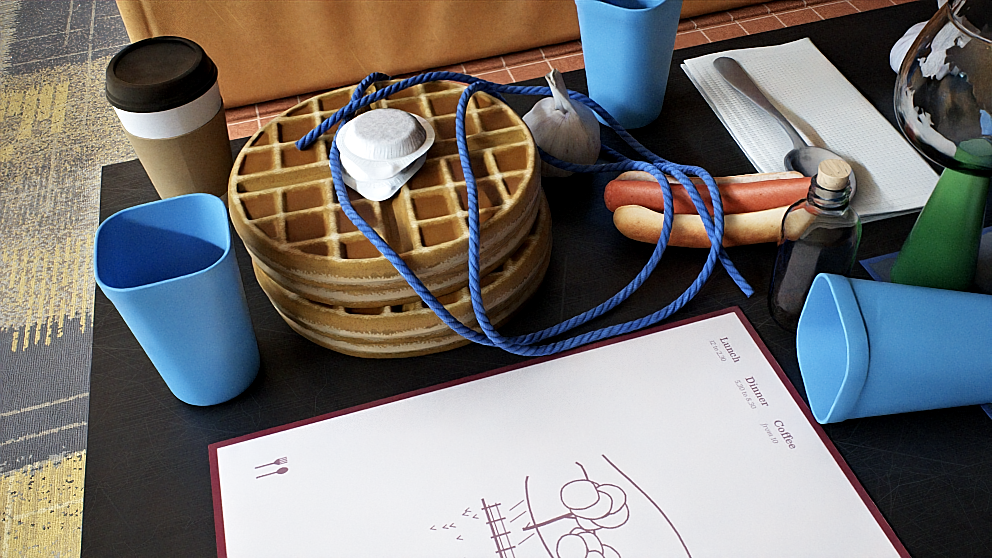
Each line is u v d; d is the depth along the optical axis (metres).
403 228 0.497
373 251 0.482
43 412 1.491
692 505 0.446
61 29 2.412
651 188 0.559
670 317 0.536
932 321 0.445
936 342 0.440
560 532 0.440
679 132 0.664
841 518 0.436
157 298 0.440
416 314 0.498
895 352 0.437
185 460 0.485
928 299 0.455
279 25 1.193
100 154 1.997
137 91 0.547
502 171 0.522
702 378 0.501
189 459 0.486
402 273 0.470
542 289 0.559
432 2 1.226
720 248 0.539
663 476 0.459
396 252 0.483
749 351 0.513
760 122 0.658
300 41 1.215
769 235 0.554
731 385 0.497
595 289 0.556
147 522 0.460
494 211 0.497
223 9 1.159
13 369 1.562
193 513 0.462
